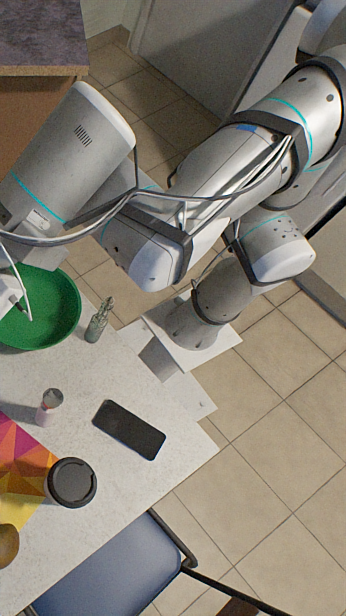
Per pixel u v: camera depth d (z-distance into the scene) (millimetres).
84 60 1171
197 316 1062
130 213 474
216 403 1677
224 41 2077
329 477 1567
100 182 467
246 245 840
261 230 817
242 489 1548
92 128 419
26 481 832
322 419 1655
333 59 441
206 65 2214
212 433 1629
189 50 2248
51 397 738
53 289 982
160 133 2270
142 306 1848
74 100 421
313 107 441
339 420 1654
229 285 919
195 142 2246
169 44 2324
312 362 1750
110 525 803
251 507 1523
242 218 835
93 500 820
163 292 1877
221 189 456
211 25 2089
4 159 1560
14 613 744
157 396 905
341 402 1683
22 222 469
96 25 2414
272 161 435
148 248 467
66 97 432
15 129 1443
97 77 2444
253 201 478
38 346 926
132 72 2465
